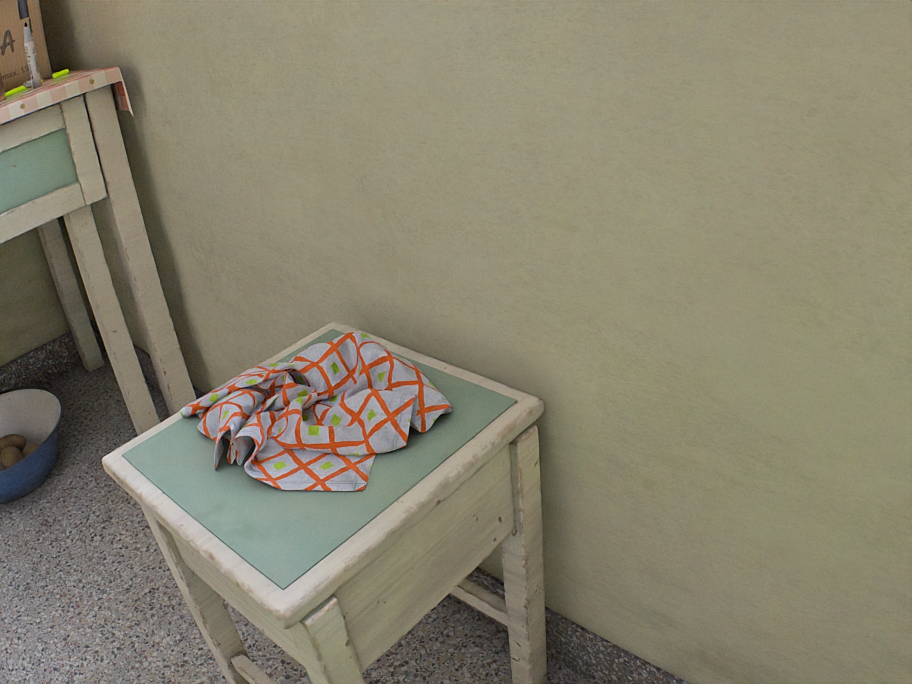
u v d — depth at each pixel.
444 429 0.698
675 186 0.555
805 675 0.658
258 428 0.680
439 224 0.765
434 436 0.690
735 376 0.589
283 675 0.983
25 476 1.344
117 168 1.161
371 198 0.825
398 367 0.739
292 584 0.545
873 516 0.538
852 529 0.559
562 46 0.570
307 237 0.953
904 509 0.514
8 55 1.128
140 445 0.720
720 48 0.479
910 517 0.511
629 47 0.529
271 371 0.737
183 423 0.749
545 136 0.622
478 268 0.752
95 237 1.185
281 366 0.736
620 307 0.645
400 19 0.677
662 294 0.608
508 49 0.608
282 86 0.853
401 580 0.632
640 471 0.712
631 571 0.785
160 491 0.655
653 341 0.635
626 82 0.545
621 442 0.714
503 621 0.890
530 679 0.896
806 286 0.510
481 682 0.948
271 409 0.734
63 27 1.288
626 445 0.711
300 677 0.978
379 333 0.930
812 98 0.447
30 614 1.088
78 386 1.763
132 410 1.335
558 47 0.573
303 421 0.730
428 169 0.741
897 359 0.477
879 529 0.538
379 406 0.679
